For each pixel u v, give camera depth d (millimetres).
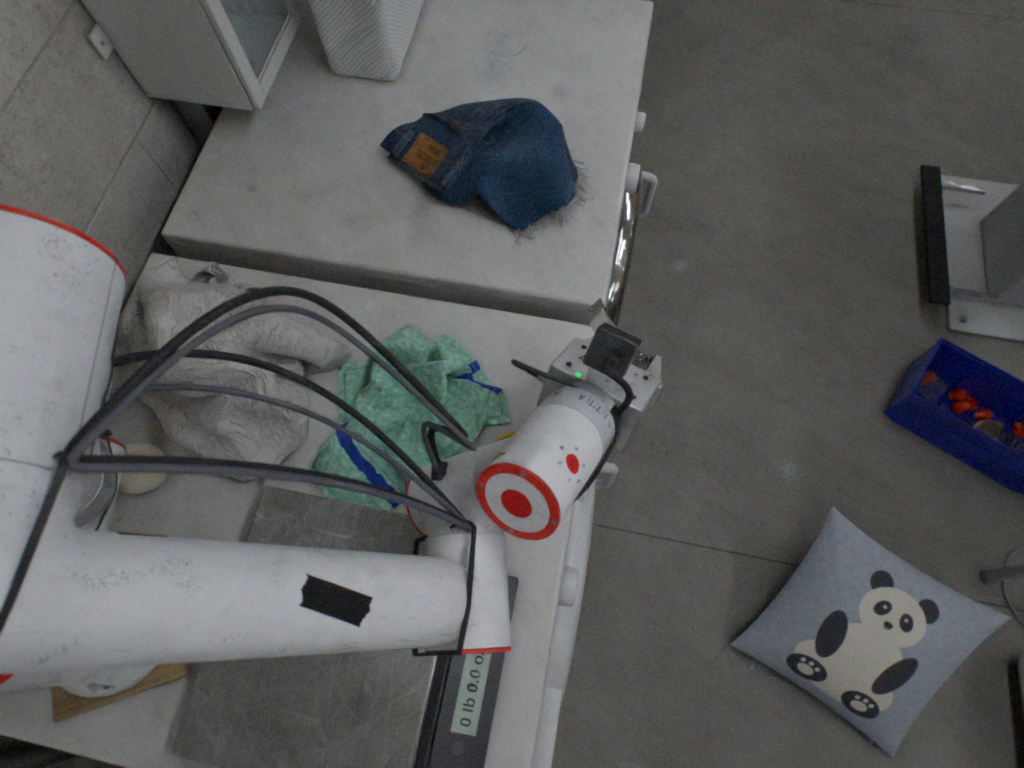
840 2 2577
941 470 1822
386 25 1059
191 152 1227
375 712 708
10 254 339
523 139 993
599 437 587
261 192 1068
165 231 1043
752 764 1556
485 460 570
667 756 1569
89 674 697
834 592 1510
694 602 1705
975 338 1979
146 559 367
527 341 942
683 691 1623
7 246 340
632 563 1750
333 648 459
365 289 987
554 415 578
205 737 704
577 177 1042
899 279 2069
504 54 1174
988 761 1542
